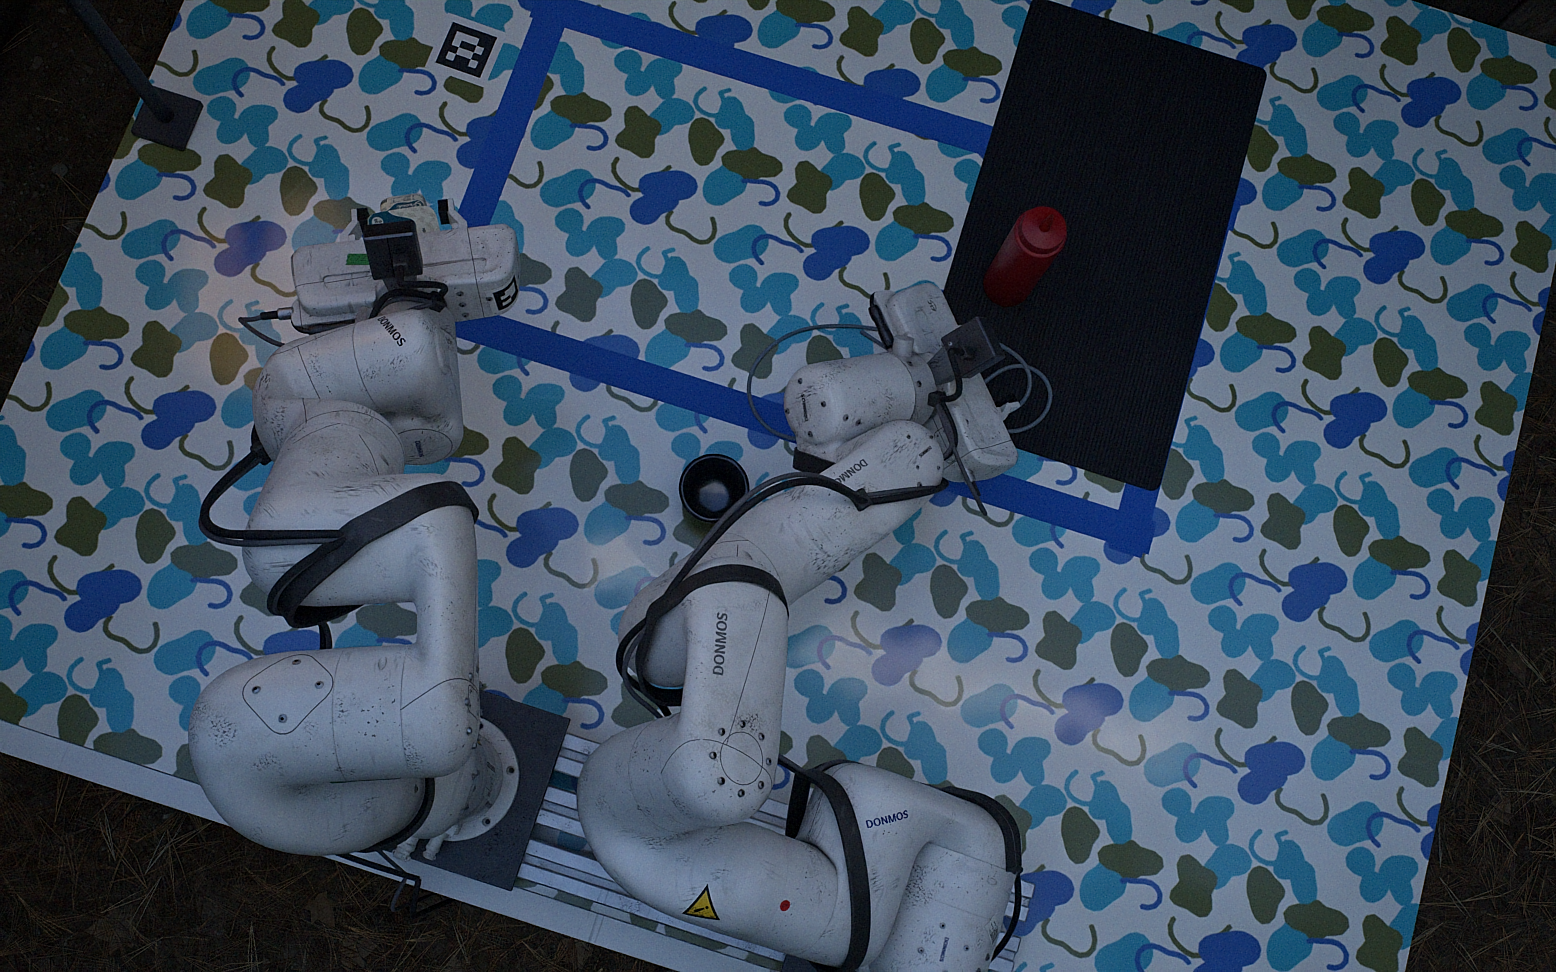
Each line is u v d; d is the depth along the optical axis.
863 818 1.126
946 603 1.585
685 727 1.004
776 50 1.702
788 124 1.684
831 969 1.161
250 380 1.587
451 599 0.914
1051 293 1.660
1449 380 1.672
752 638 1.044
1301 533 1.625
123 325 1.590
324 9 1.677
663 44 1.694
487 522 1.572
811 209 1.665
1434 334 1.682
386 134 1.652
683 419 1.608
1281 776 1.570
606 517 1.581
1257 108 1.722
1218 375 1.656
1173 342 1.658
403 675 0.897
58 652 1.518
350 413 1.023
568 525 1.577
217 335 1.594
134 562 1.541
